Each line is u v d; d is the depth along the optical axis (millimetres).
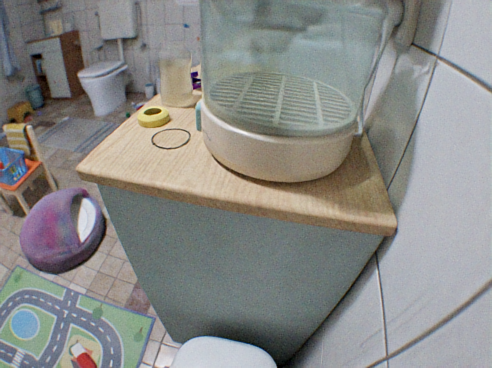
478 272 126
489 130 135
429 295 178
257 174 300
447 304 150
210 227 344
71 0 2158
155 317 927
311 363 472
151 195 313
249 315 503
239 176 318
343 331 359
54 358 707
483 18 128
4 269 964
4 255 1027
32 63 2378
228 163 312
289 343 582
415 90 263
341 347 344
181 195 301
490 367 82
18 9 1902
